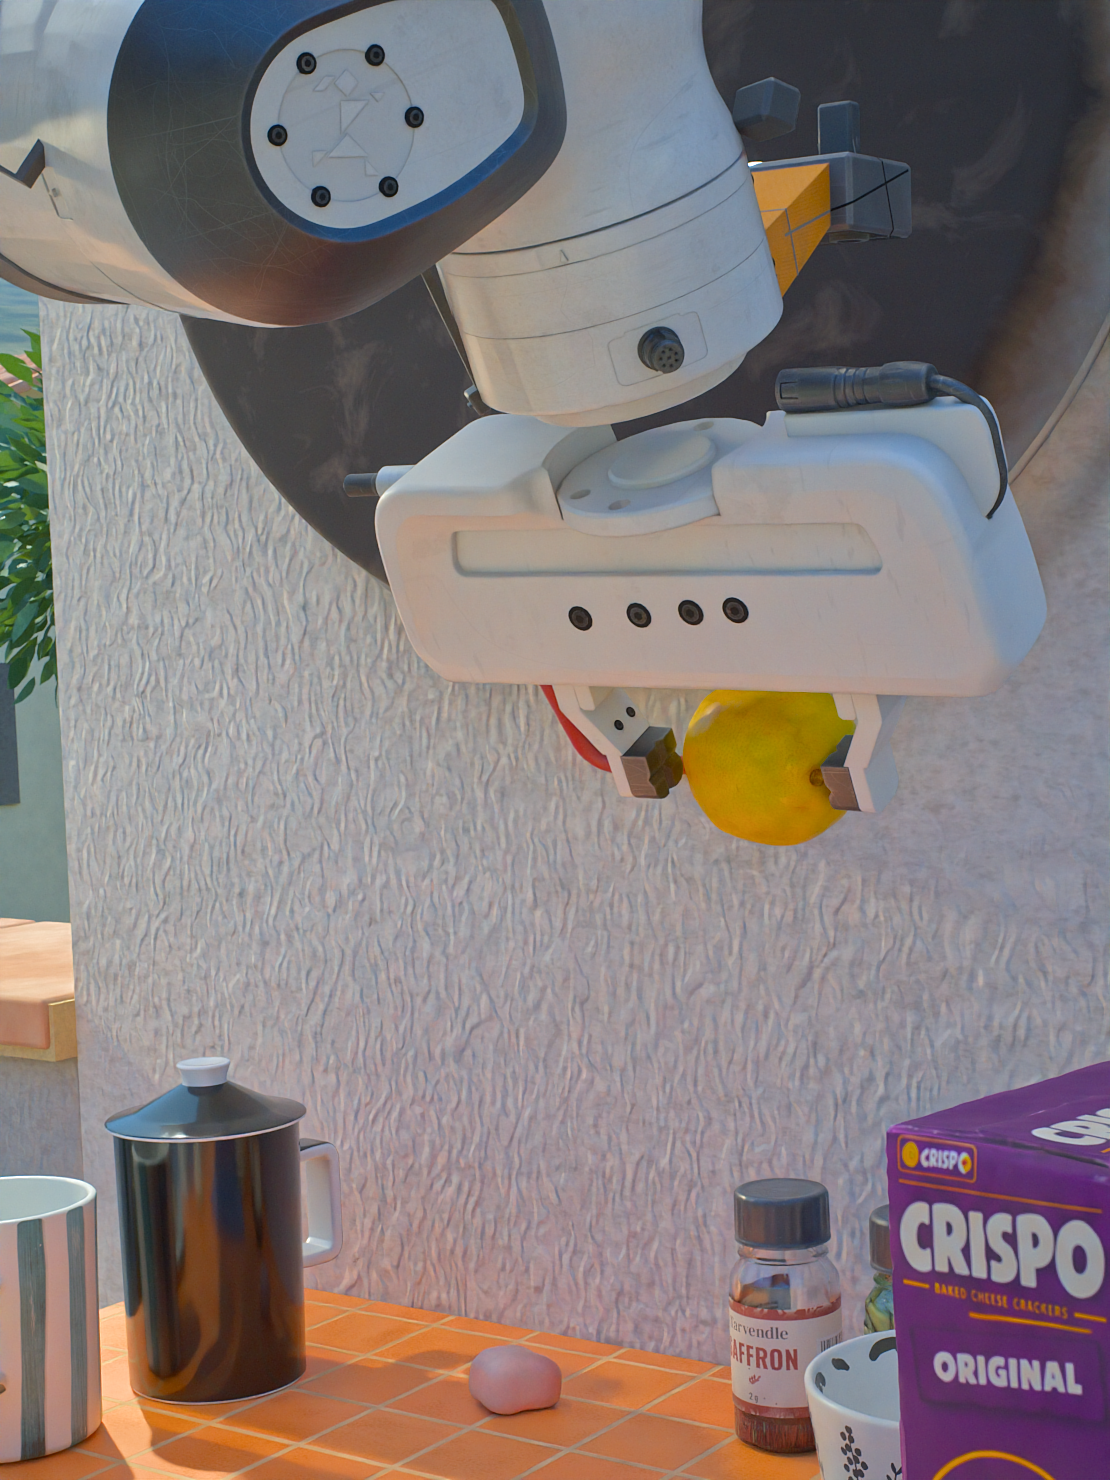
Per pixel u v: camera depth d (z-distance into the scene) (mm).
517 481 640
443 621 693
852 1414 707
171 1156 962
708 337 583
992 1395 492
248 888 1147
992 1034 911
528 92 524
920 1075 931
